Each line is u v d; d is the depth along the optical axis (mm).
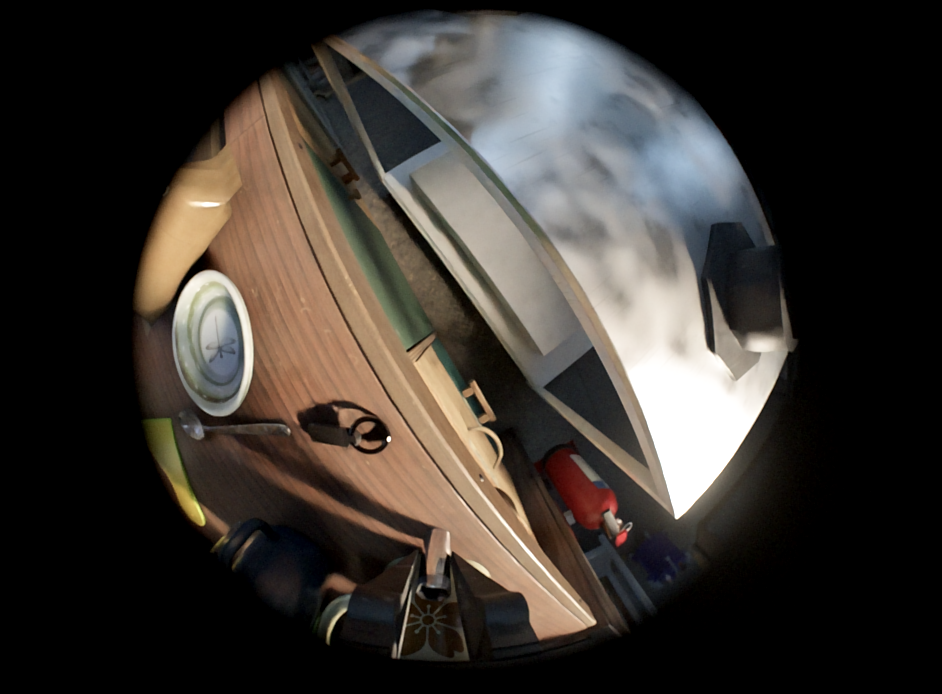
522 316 790
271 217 120
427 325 773
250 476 134
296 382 130
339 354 131
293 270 124
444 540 134
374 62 148
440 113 161
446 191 739
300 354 129
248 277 122
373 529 143
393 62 149
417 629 80
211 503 134
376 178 950
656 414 197
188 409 118
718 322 184
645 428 206
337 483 138
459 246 857
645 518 1229
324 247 125
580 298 192
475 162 185
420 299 1013
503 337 895
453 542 147
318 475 137
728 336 187
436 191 737
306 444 134
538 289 785
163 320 117
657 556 1004
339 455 136
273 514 138
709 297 182
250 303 124
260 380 129
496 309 885
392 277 580
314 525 140
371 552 145
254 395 129
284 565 102
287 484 136
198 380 112
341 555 144
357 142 921
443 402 394
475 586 86
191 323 109
